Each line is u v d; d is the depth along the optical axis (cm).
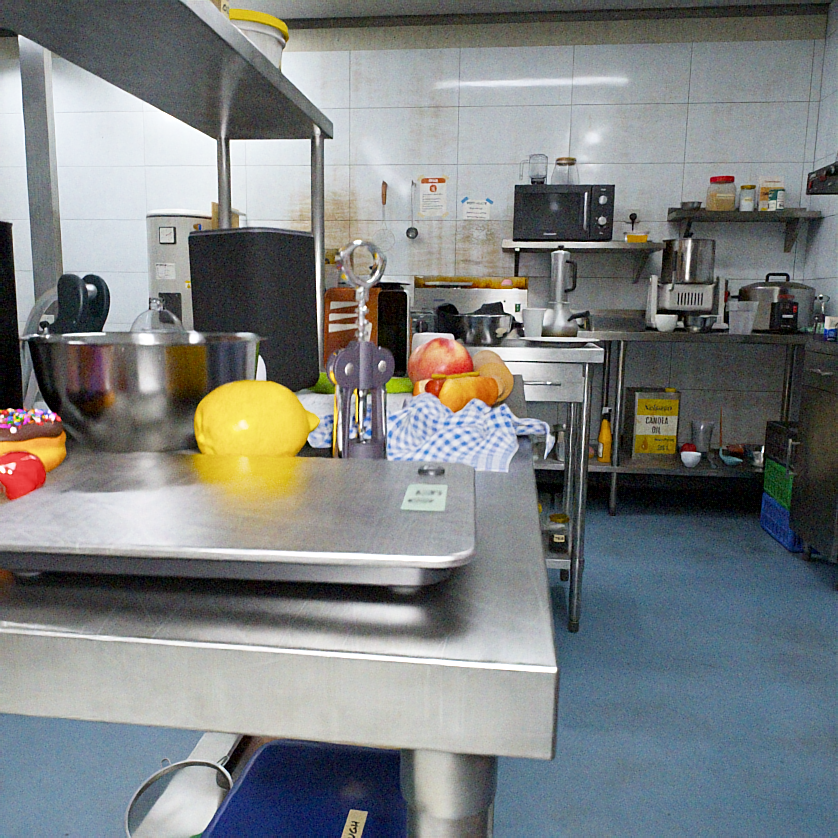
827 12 389.1
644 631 247.1
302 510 42.0
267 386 60.4
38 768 171.1
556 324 263.8
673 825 155.6
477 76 414.4
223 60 96.8
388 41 417.7
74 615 33.7
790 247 402.7
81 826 152.6
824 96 389.8
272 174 436.1
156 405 64.6
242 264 99.7
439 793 33.5
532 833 152.6
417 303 375.9
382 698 30.6
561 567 241.8
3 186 456.8
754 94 399.0
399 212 430.6
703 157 406.7
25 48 349.7
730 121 402.4
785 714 198.3
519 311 370.0
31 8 80.1
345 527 39.0
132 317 459.6
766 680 216.1
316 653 30.7
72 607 34.5
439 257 431.8
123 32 87.1
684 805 161.8
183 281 410.4
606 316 386.3
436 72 416.7
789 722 194.6
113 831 151.4
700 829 154.5
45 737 183.0
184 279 410.4
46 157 356.3
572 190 380.9
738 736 187.9
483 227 426.0
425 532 38.4
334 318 138.0
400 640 31.7
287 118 127.7
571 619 245.3
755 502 410.1
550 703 29.8
